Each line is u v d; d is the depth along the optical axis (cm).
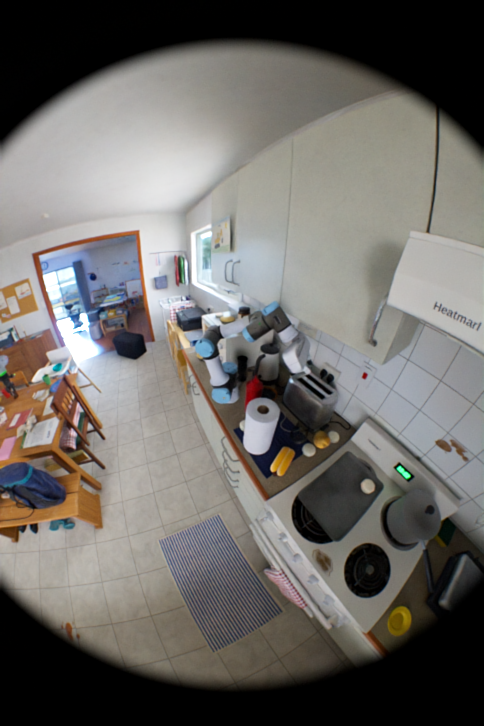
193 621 46.4
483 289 8.6
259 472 65.3
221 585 68.9
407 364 53.3
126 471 134.0
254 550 91.0
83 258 448.9
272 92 25.5
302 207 43.5
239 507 119.4
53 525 71.9
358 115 15.0
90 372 253.1
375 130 15.1
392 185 20.3
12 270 139.7
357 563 31.5
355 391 79.0
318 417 75.3
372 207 26.8
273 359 103.0
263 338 116.7
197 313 221.2
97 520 87.7
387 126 12.6
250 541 96.8
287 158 38.3
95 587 49.1
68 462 86.0
